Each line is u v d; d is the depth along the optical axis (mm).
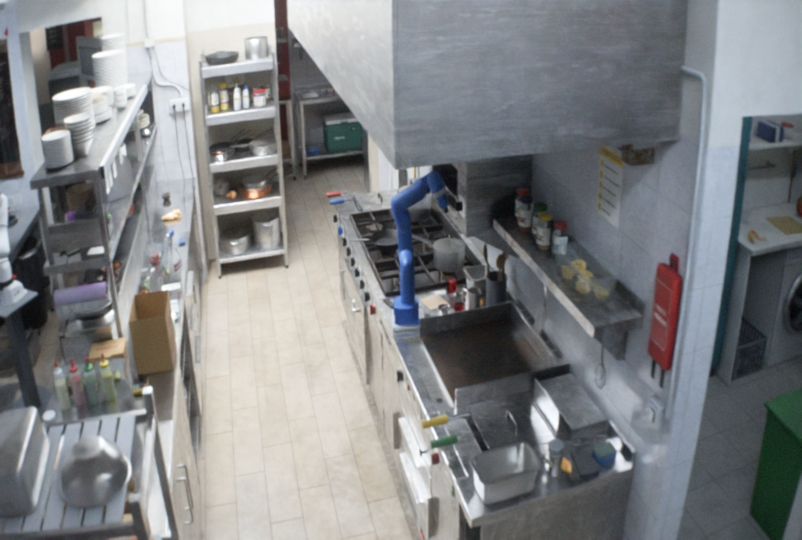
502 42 1835
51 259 3180
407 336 3456
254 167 6553
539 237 2904
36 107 5572
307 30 3628
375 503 3797
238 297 5984
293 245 6931
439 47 1789
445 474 2749
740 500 3586
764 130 4512
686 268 2106
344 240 4800
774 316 4580
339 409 4568
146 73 5391
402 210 3359
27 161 5402
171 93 5634
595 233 2733
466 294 3821
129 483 2492
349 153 8771
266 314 5711
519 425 2802
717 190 2015
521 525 2447
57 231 3150
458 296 3803
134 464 2642
